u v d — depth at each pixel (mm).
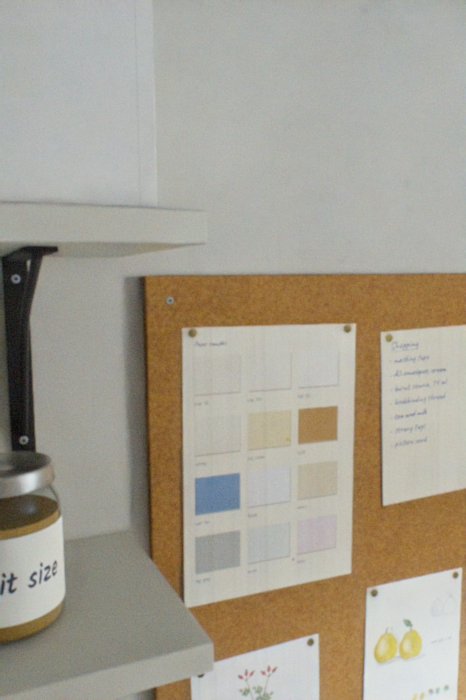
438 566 822
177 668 443
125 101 411
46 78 390
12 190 388
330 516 744
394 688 809
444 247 793
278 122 685
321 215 718
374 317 744
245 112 669
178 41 633
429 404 788
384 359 755
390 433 768
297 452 718
